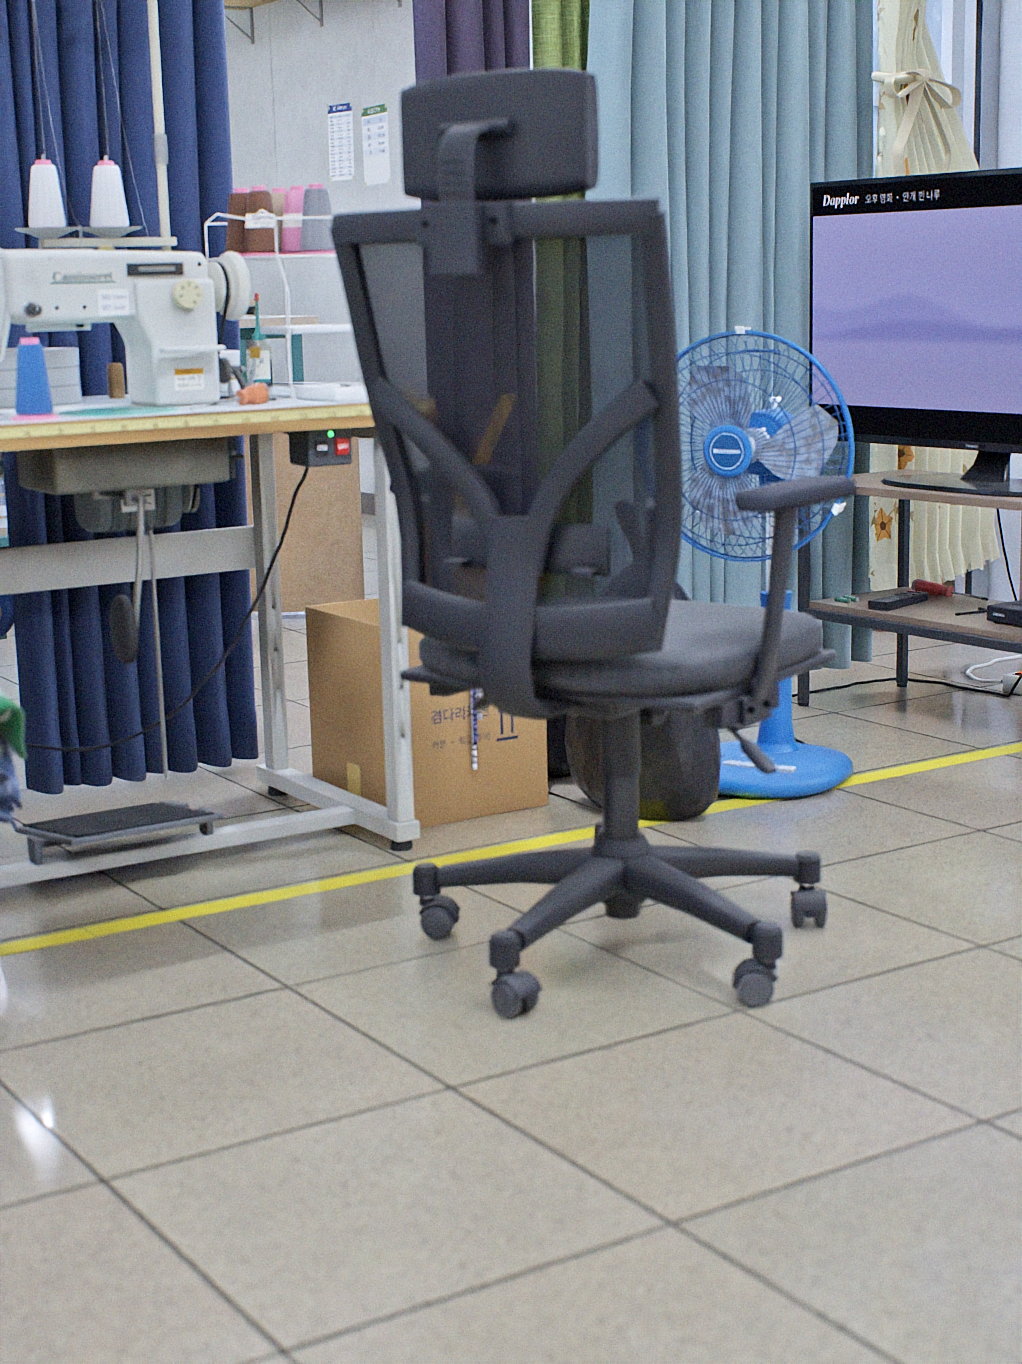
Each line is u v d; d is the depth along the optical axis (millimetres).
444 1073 2491
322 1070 2510
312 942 2997
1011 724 4302
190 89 3760
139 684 3940
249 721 4034
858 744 4156
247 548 3784
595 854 2886
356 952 2948
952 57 5295
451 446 2628
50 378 3352
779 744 3906
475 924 3062
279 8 8558
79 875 3368
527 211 2416
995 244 4057
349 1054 2560
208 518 3916
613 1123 2332
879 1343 1840
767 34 4484
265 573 3767
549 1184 2179
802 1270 1978
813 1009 2675
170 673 3951
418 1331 1882
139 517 3211
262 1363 1832
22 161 3653
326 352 8594
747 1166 2211
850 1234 2049
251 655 4018
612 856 2866
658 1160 2232
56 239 3499
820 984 2767
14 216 3622
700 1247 2030
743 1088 2422
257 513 3758
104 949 2989
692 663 2588
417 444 2649
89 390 3780
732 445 3623
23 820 3727
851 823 3566
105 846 3540
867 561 4852
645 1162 2227
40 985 2842
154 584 3464
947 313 4183
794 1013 2662
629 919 3067
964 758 4012
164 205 3602
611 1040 2584
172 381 3262
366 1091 2442
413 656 3539
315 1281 1981
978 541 4832
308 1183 2197
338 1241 2062
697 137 4418
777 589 2625
